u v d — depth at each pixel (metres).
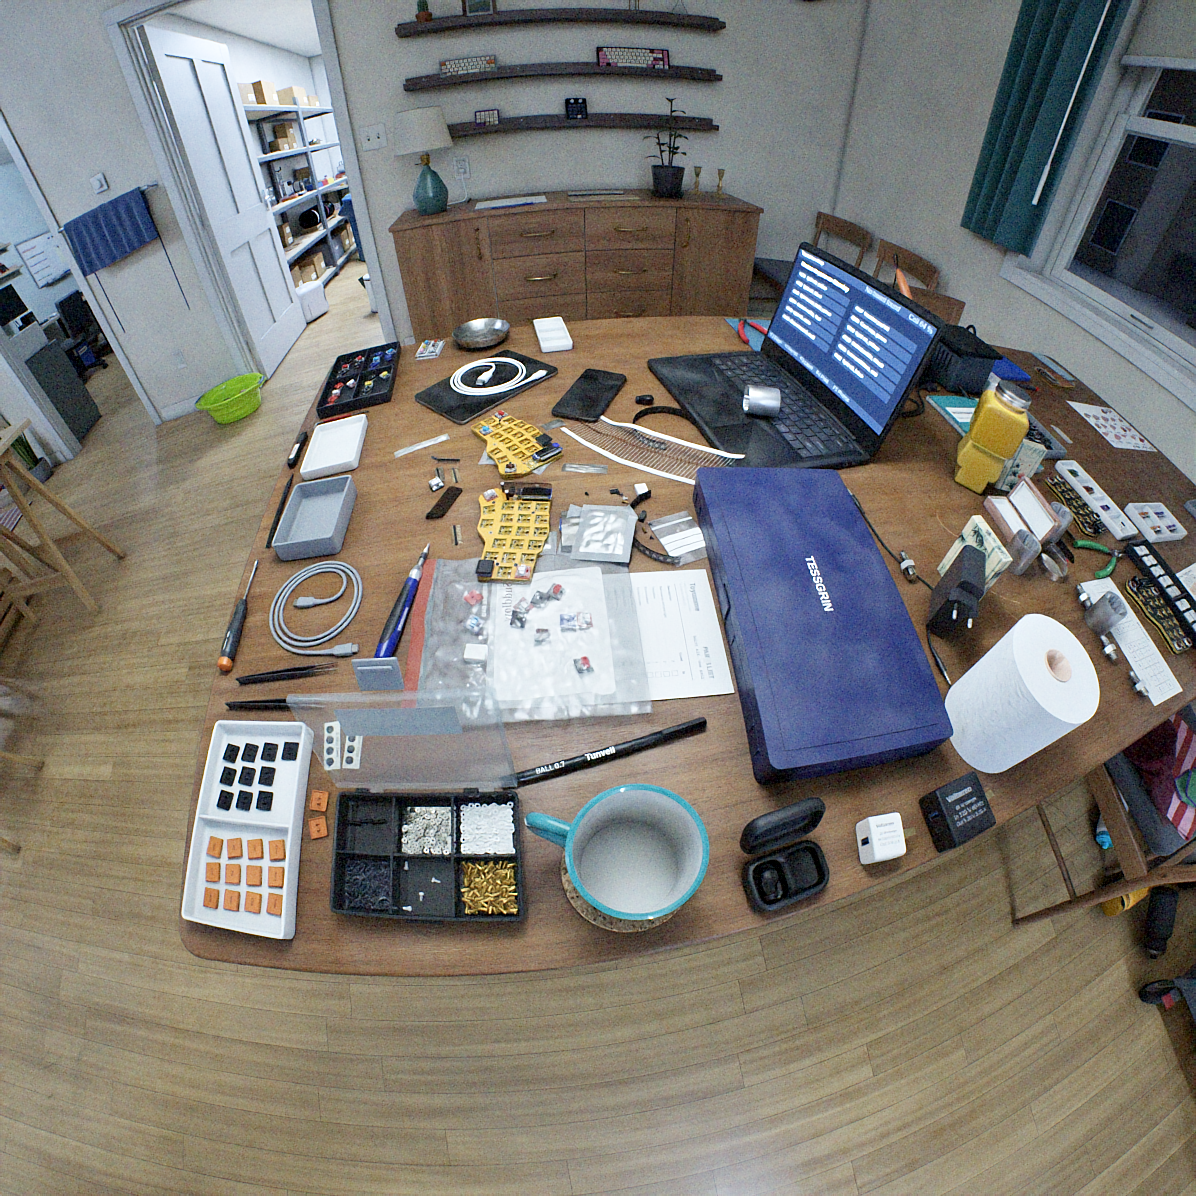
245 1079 0.619
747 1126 0.601
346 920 0.306
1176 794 0.508
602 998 0.802
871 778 0.366
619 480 0.597
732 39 1.332
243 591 0.508
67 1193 0.357
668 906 0.237
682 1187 0.530
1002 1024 0.632
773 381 0.729
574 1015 0.779
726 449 0.614
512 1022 0.768
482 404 0.701
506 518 0.551
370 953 0.292
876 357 0.566
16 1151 0.374
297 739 0.396
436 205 1.634
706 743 0.398
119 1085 0.540
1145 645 0.414
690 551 0.525
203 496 1.818
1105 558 0.511
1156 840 0.483
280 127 2.754
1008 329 1.275
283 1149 0.535
